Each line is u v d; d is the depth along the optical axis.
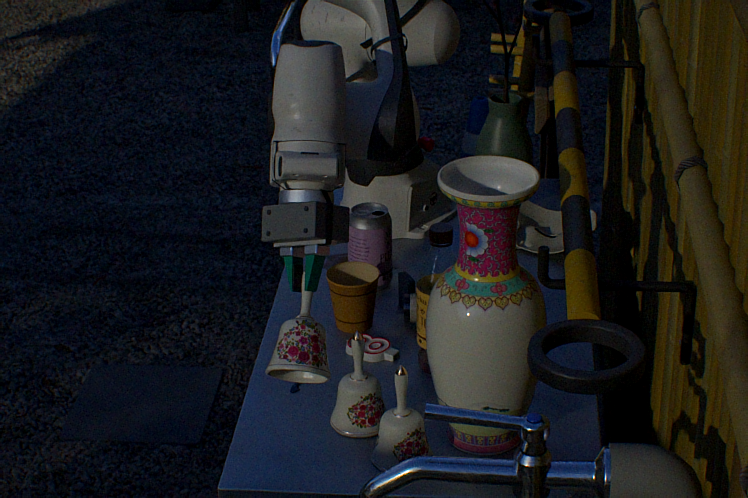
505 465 1.304
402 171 2.357
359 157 1.845
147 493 3.226
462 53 5.781
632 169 2.458
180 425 3.461
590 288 1.526
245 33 6.049
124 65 5.740
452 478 1.306
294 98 1.730
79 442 3.411
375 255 2.198
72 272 4.179
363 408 1.874
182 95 5.427
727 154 1.395
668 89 1.748
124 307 3.991
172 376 3.658
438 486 1.787
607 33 5.995
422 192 2.401
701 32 1.580
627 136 2.540
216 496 3.214
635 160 2.404
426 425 1.907
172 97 5.431
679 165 1.552
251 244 4.317
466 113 5.208
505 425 1.282
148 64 5.748
